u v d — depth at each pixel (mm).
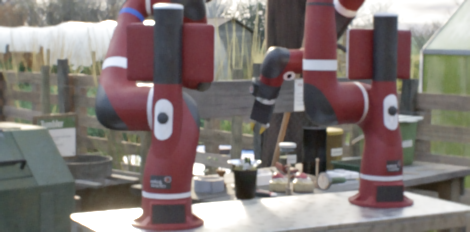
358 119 2854
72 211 2802
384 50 2804
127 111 2516
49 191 2737
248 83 3664
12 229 2653
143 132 3318
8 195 2636
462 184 3897
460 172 3849
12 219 2651
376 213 2686
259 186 3326
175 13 2423
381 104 2815
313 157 3516
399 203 2805
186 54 2469
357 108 2825
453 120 12212
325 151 3535
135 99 2515
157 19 2428
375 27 2816
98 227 2432
